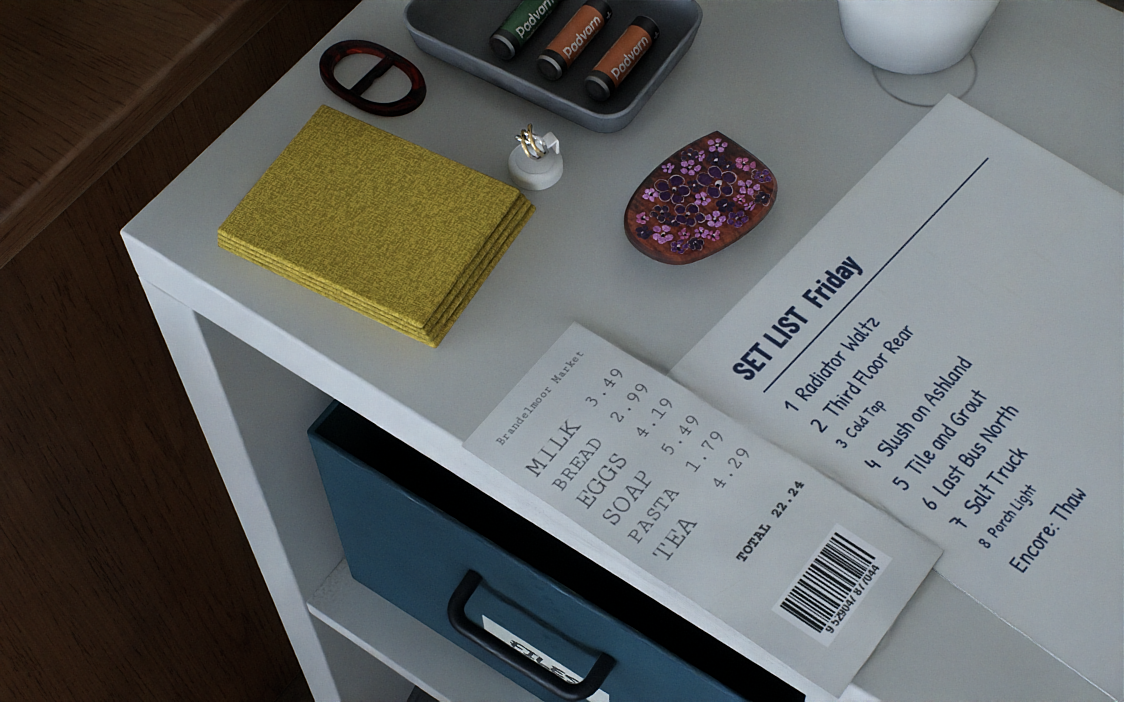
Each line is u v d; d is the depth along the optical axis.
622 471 0.710
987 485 0.705
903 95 0.822
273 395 0.919
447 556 0.956
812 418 0.724
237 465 0.952
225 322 0.790
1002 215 0.780
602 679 0.915
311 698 1.475
